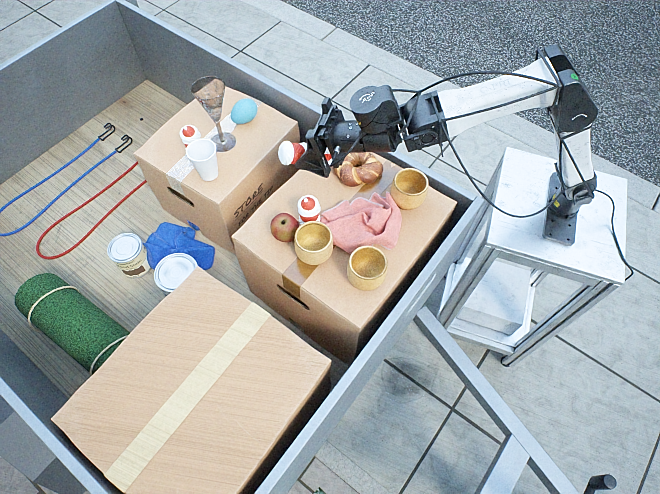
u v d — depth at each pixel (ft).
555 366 5.257
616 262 3.311
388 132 2.485
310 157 2.802
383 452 4.790
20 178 4.762
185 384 2.762
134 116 5.215
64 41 4.454
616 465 4.733
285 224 3.122
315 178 3.551
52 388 3.552
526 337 4.628
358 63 7.810
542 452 3.553
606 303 5.654
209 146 3.563
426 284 3.274
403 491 4.613
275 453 2.852
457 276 5.273
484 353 5.333
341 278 3.133
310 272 3.148
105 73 5.024
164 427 2.638
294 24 8.325
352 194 3.477
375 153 3.763
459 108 2.405
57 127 4.906
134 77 5.367
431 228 3.341
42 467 3.582
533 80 2.319
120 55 5.053
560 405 5.039
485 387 3.802
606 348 5.367
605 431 4.902
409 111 2.534
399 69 7.742
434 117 2.433
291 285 3.176
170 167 3.768
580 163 2.922
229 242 4.118
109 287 4.153
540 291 5.728
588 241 3.397
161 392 2.739
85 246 4.363
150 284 4.173
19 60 4.205
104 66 4.967
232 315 2.991
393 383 5.147
